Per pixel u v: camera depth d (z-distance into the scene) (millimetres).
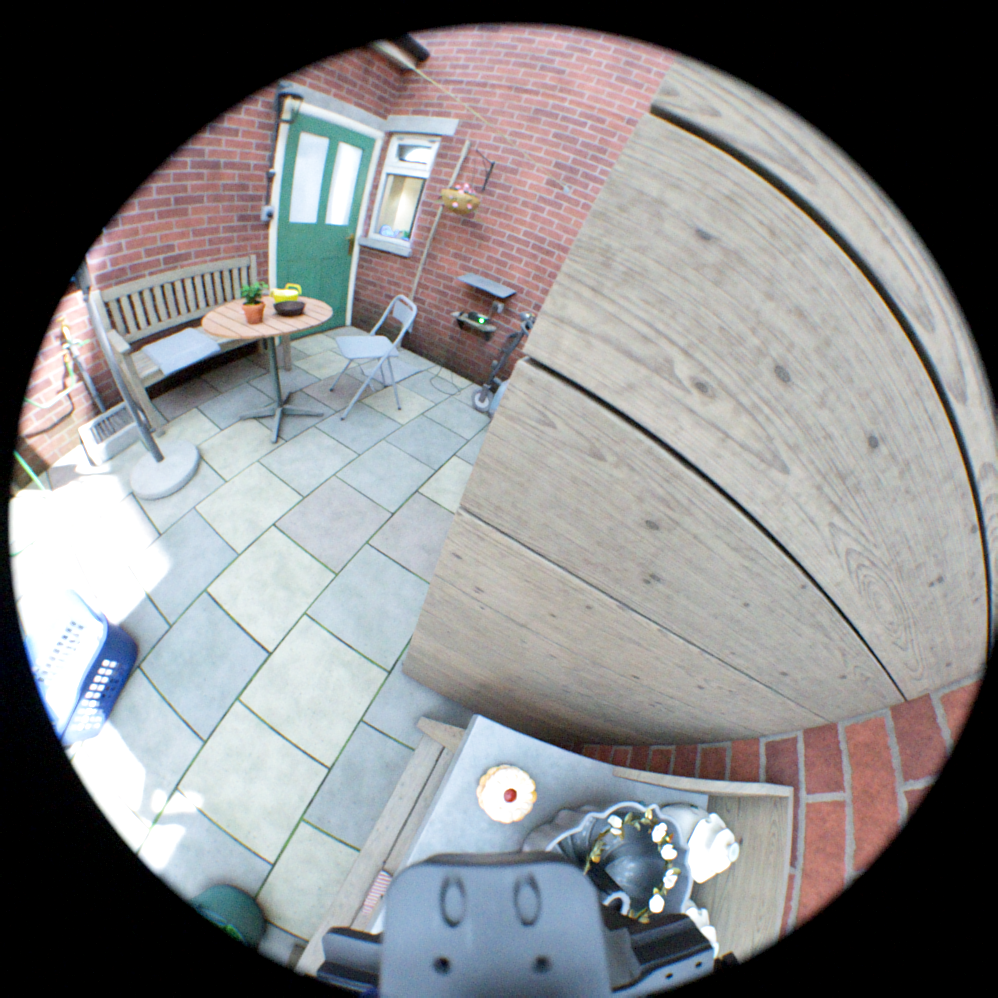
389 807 552
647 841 233
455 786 256
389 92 779
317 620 1005
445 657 537
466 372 2616
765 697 238
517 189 1361
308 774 659
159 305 792
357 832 597
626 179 59
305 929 281
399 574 1279
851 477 87
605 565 195
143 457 882
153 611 663
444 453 1887
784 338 72
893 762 116
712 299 77
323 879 438
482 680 559
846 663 155
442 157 1253
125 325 671
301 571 1087
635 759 562
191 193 510
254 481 1208
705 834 211
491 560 243
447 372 2621
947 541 63
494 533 218
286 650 882
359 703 892
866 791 125
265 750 638
